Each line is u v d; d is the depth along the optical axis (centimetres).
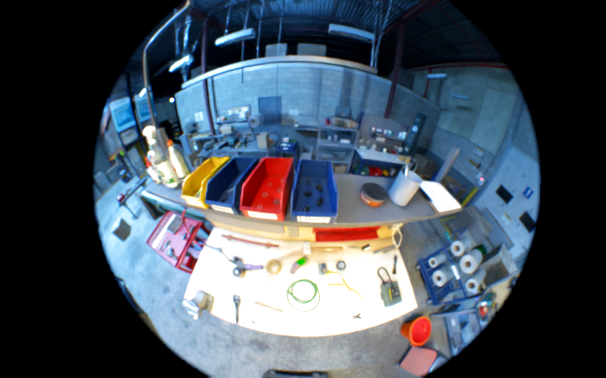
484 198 154.4
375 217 29.2
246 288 50.3
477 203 182.1
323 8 147.0
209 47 240.2
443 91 274.7
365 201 33.0
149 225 94.3
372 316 40.1
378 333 56.8
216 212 25.5
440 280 72.3
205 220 103.8
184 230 71.4
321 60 107.3
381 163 257.0
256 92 327.3
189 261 82.8
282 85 322.1
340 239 72.5
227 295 42.0
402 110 362.6
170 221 70.6
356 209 31.3
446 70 204.7
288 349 44.1
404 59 369.6
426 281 91.2
